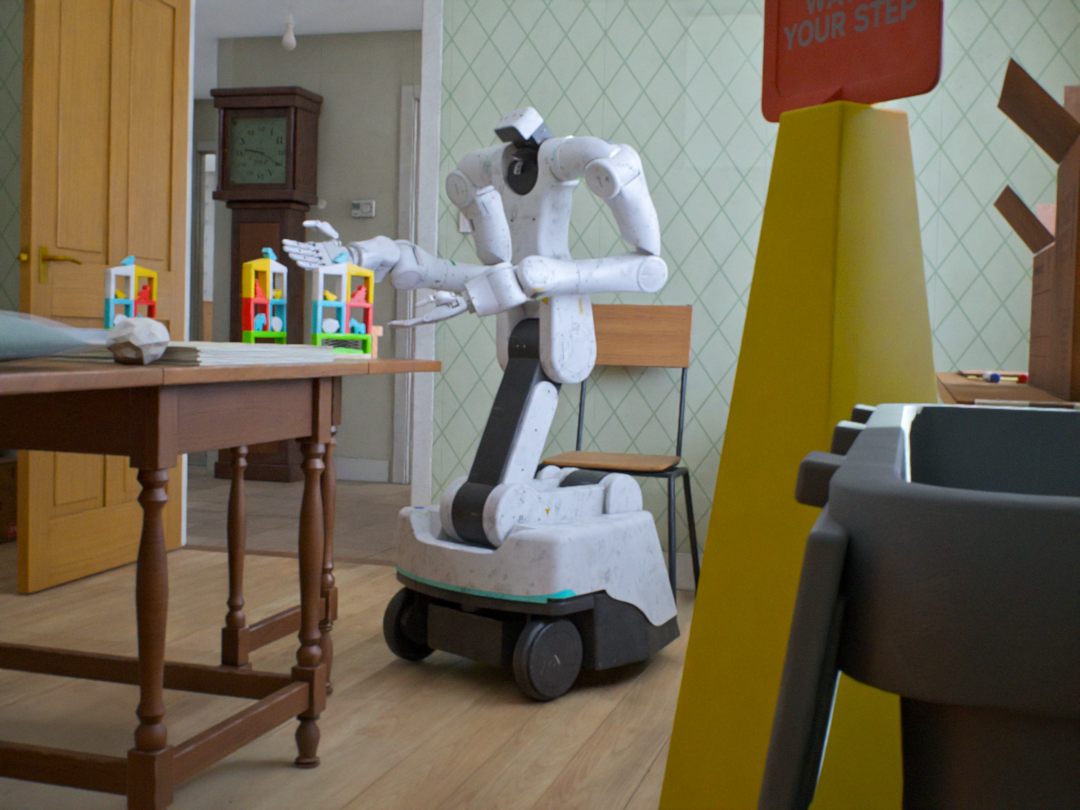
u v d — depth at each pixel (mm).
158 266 4515
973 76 3925
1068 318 1604
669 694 2978
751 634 1274
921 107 3970
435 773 2397
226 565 4434
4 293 4903
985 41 3912
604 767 2457
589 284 2988
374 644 3375
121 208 4247
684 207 4183
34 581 3856
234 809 2185
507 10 4319
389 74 6894
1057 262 1794
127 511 4355
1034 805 373
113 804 2186
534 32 4297
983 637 351
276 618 2648
